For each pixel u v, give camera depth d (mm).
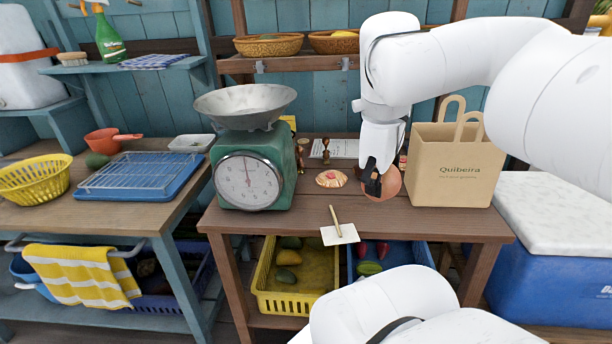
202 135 1226
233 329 1287
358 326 281
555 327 928
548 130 159
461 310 252
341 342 249
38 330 1335
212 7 1141
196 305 1007
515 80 177
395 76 290
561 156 157
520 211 865
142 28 1212
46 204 904
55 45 1130
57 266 815
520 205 889
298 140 1156
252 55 869
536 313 901
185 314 997
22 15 1037
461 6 898
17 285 1072
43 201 904
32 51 1038
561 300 857
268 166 672
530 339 208
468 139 777
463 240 673
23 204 907
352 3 1081
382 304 302
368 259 1205
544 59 168
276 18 1136
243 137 712
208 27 1140
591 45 156
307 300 955
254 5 1121
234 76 983
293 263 1174
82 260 778
